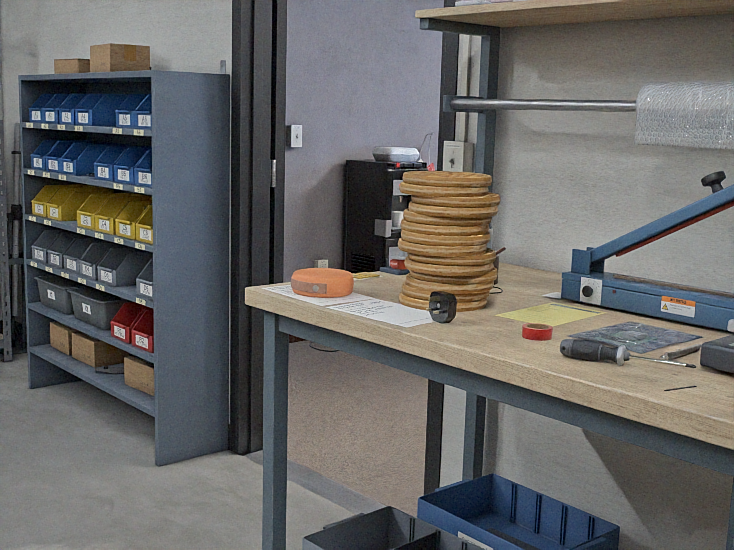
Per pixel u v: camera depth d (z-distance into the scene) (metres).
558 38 2.226
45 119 3.846
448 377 1.599
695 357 1.490
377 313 1.750
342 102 5.185
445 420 2.633
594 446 2.256
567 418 1.415
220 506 3.006
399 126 5.501
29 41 4.584
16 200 4.746
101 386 3.621
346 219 5.268
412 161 5.205
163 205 3.185
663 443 1.294
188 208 3.253
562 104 2.017
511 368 1.438
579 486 2.300
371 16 5.234
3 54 4.853
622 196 2.134
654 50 2.038
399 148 5.143
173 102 3.153
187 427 3.382
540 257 2.327
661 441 1.296
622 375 1.371
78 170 3.680
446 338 1.570
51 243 3.981
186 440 3.388
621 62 2.103
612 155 2.144
